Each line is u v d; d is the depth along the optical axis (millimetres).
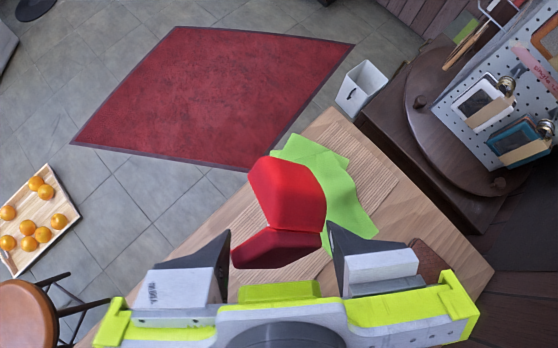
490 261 529
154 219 1346
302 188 206
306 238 205
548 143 395
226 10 1644
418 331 121
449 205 675
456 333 125
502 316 395
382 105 691
